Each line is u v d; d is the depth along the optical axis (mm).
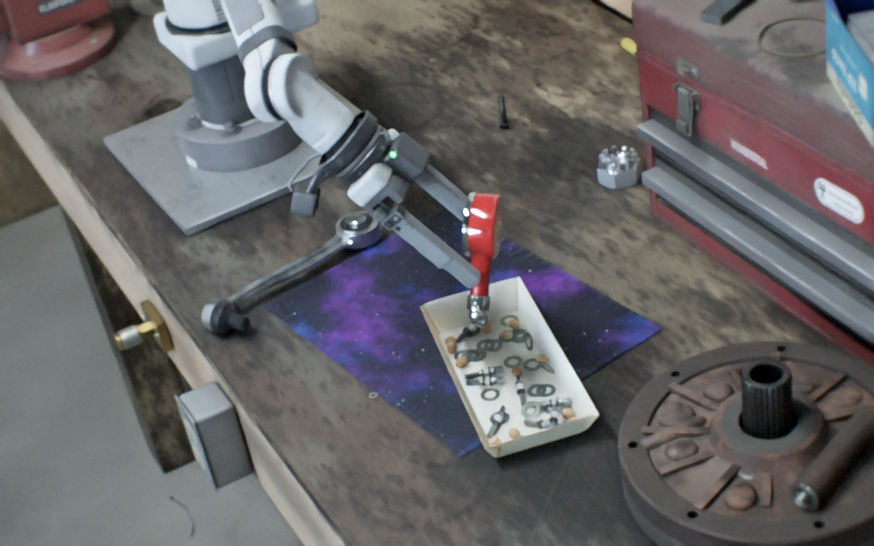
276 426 1552
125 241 1885
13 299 3503
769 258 1527
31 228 3747
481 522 1395
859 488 1271
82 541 2809
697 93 1549
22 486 2963
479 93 2047
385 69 2146
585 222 1760
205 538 2764
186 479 2903
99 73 2281
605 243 1720
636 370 1533
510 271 1703
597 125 1931
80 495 2914
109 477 2943
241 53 1418
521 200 1819
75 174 2042
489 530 1385
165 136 2059
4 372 3277
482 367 1572
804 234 1447
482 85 2063
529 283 1679
